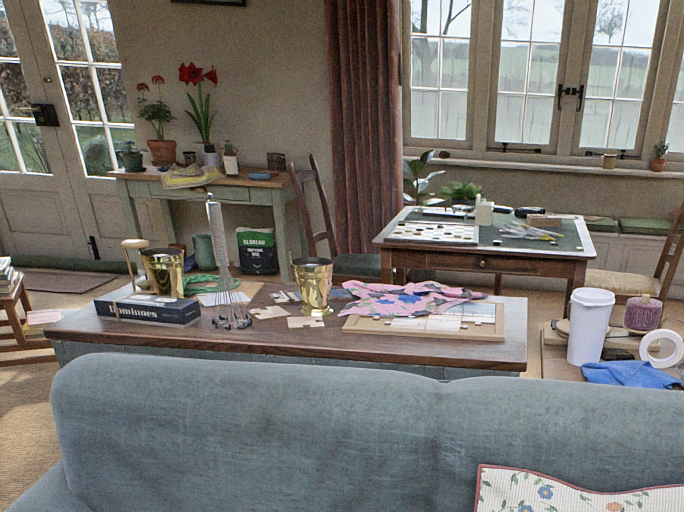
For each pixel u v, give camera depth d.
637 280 3.216
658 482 1.070
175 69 3.548
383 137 3.540
